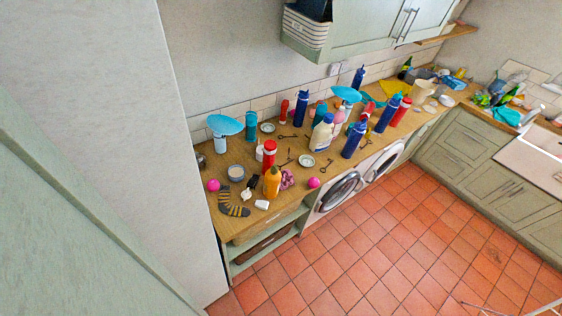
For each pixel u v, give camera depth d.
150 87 0.370
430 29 1.463
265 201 1.090
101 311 0.231
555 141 1.953
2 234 0.152
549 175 1.763
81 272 0.227
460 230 2.172
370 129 1.575
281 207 1.115
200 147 1.310
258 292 1.624
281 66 1.326
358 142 1.280
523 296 1.817
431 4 1.288
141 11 0.299
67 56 0.285
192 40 0.941
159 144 0.453
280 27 1.149
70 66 0.293
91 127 0.357
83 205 0.285
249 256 1.605
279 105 1.534
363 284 1.741
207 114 1.227
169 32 0.873
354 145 1.291
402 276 1.815
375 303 1.662
